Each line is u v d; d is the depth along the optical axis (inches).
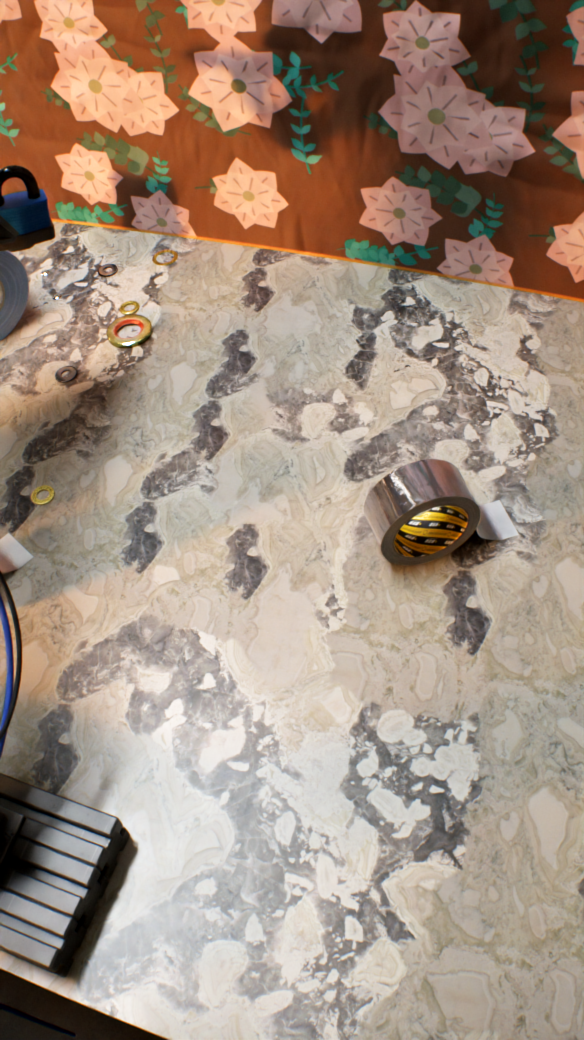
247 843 26.20
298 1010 23.06
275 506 33.96
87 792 27.56
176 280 42.83
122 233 45.70
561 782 26.49
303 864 25.68
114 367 39.40
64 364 39.82
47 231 33.15
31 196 32.27
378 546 32.47
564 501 33.00
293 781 27.32
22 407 38.37
